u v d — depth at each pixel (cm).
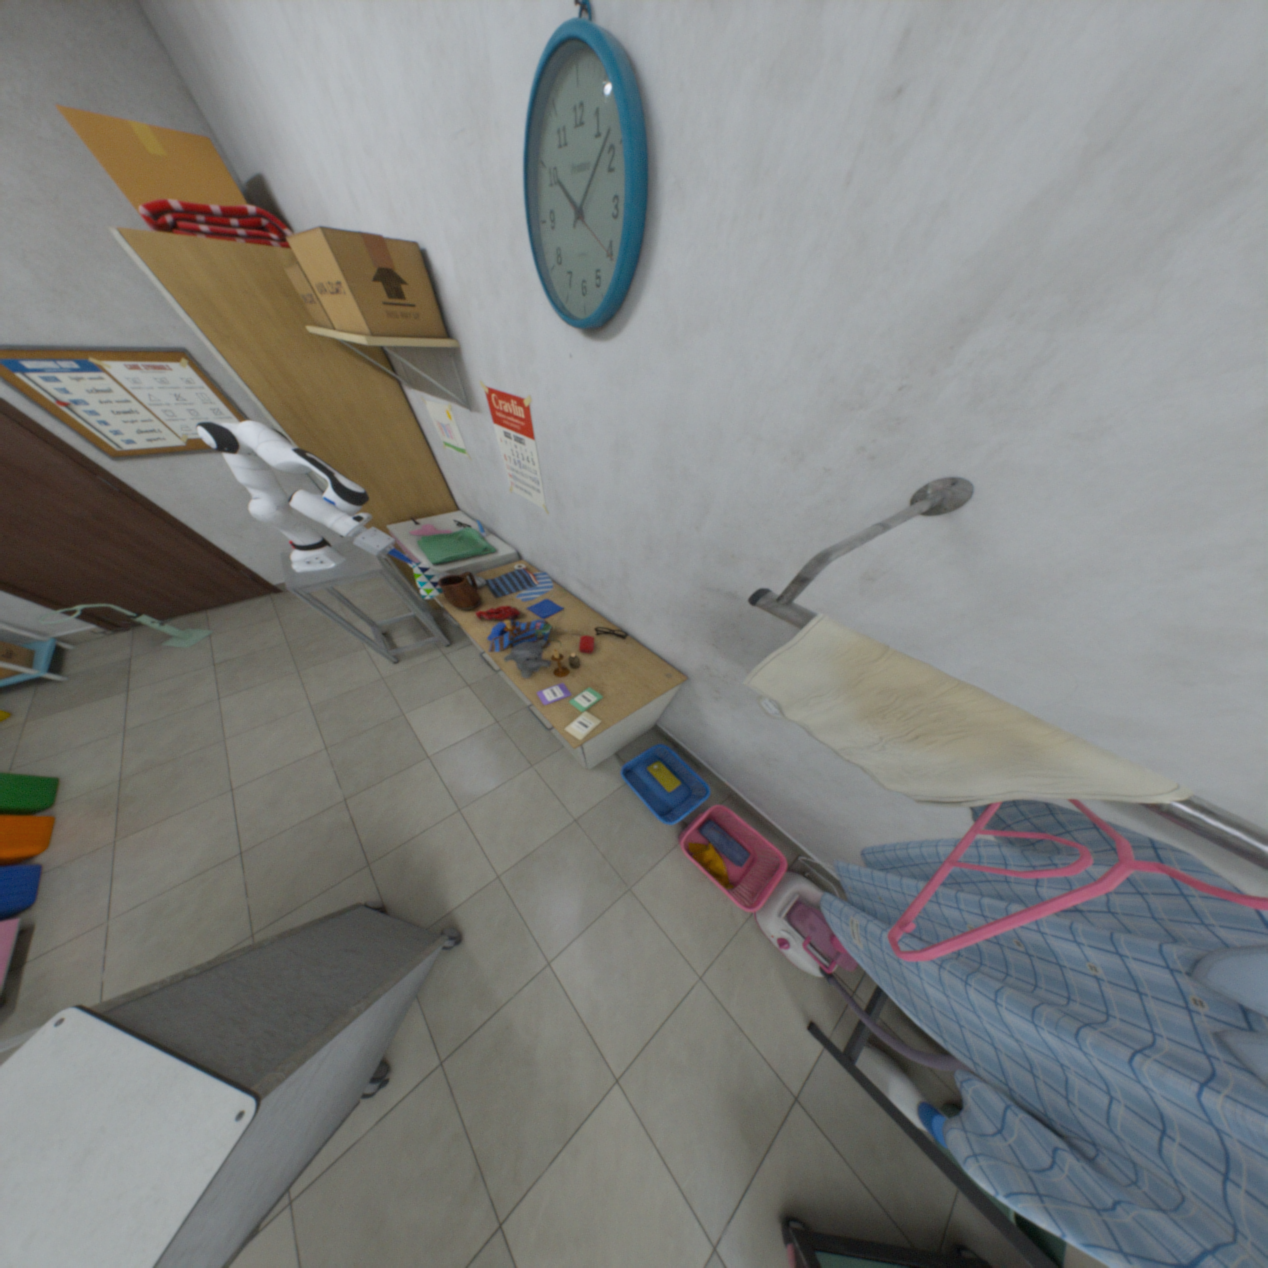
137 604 210.6
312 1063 59.9
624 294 48.7
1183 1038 25.5
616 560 100.5
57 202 114.2
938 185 26.5
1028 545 35.3
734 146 32.9
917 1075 99.3
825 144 29.1
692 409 53.1
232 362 110.1
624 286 47.4
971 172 25.2
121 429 156.4
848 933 53.3
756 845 135.5
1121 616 33.7
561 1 35.4
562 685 106.4
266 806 144.5
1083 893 23.3
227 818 140.4
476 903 123.8
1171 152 20.4
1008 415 31.0
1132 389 25.9
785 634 68.9
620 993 108.8
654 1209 82.3
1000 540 36.7
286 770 156.1
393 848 135.3
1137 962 29.3
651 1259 77.9
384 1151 86.3
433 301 82.2
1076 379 27.4
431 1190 82.8
